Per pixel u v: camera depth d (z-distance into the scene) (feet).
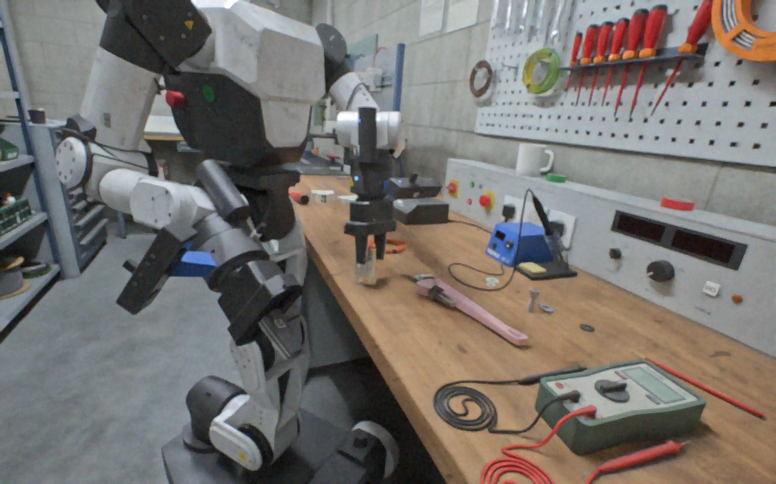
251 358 3.037
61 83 10.832
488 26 4.598
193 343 6.573
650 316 2.402
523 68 3.875
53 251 8.181
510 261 3.033
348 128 2.258
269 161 2.688
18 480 4.041
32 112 7.412
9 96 6.744
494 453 1.300
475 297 2.464
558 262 3.255
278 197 2.825
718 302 2.250
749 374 1.874
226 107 2.361
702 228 2.300
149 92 2.068
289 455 3.962
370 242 3.266
